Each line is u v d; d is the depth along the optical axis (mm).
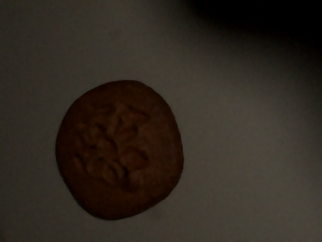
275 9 156
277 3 156
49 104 185
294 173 152
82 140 171
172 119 164
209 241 161
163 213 167
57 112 184
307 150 151
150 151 163
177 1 168
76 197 175
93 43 179
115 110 167
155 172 162
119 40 176
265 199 155
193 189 164
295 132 152
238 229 158
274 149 155
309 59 152
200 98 164
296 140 152
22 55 191
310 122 151
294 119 153
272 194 154
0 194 193
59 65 184
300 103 152
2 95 194
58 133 178
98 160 169
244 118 158
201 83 164
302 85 152
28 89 189
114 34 176
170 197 167
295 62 153
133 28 174
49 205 184
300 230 151
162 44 170
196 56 165
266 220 155
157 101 164
